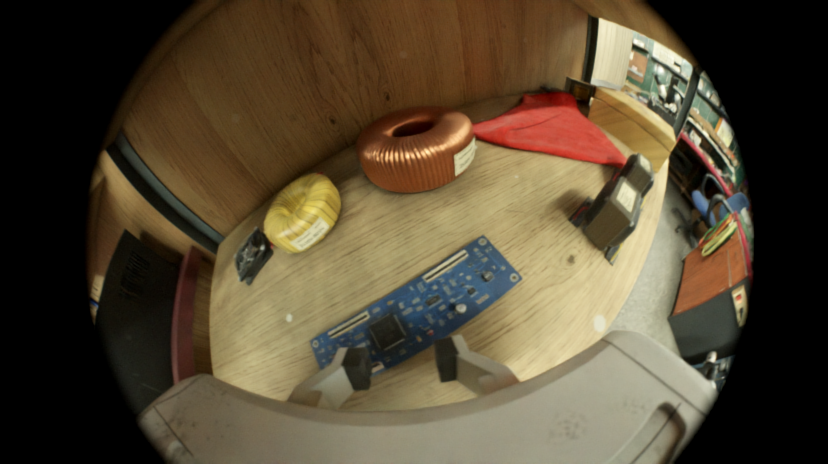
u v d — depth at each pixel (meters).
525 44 0.208
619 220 0.089
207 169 0.151
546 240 0.137
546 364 0.093
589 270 0.116
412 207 0.179
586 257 0.121
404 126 0.191
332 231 0.183
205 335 0.161
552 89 0.280
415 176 0.157
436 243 0.155
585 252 0.124
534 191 0.164
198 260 0.204
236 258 0.180
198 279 0.195
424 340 0.116
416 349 0.114
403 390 0.103
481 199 0.170
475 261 0.137
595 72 0.535
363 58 0.173
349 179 0.224
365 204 0.193
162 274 0.116
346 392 0.066
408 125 0.191
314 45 0.125
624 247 0.114
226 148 0.156
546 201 0.156
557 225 0.142
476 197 0.172
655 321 0.485
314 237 0.163
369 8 0.106
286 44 0.103
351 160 0.249
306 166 0.265
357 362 0.072
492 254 0.137
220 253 0.225
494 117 0.255
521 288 0.123
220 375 0.112
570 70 0.283
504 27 0.170
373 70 0.195
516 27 0.170
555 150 0.181
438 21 0.151
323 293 0.150
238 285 0.176
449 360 0.072
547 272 0.124
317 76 0.165
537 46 0.213
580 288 0.111
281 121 0.187
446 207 0.172
